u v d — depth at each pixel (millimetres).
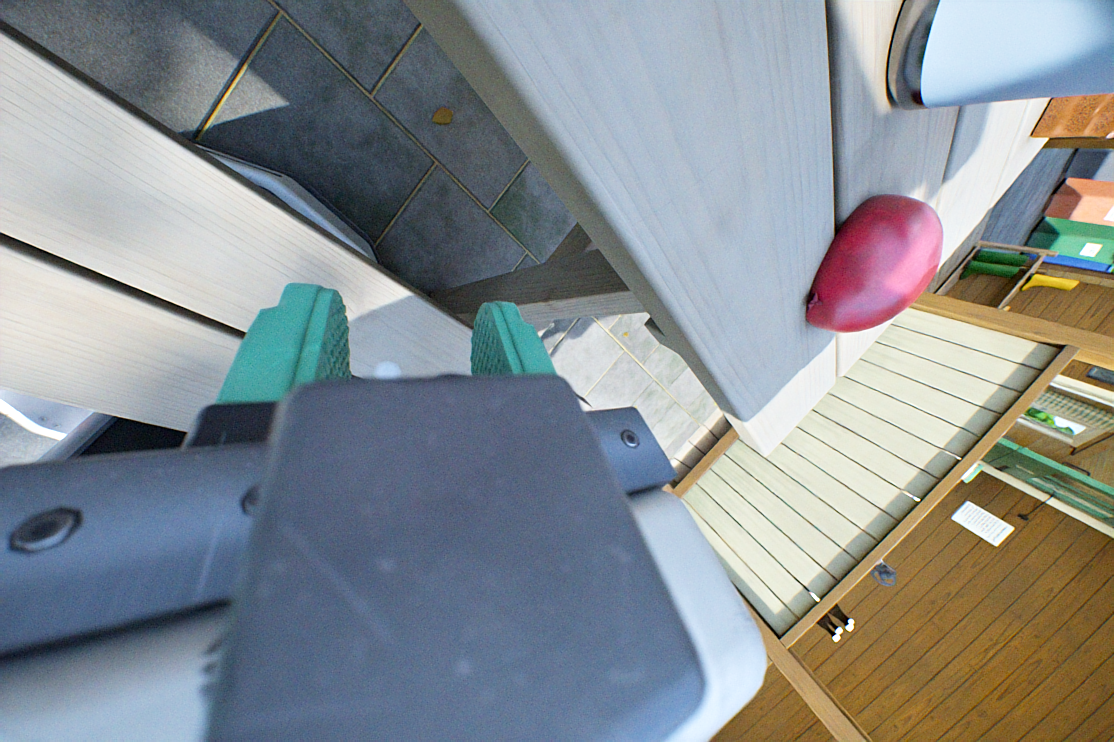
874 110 174
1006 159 326
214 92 489
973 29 126
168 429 360
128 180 237
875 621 2569
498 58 89
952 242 359
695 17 105
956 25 129
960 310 1424
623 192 126
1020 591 2164
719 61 117
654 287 164
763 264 195
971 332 1390
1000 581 2246
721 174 145
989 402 1261
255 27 475
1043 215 3933
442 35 97
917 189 247
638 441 67
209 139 512
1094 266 3973
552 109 100
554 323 1037
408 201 692
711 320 198
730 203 156
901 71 152
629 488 58
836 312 234
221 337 314
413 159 655
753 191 160
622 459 62
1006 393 1239
